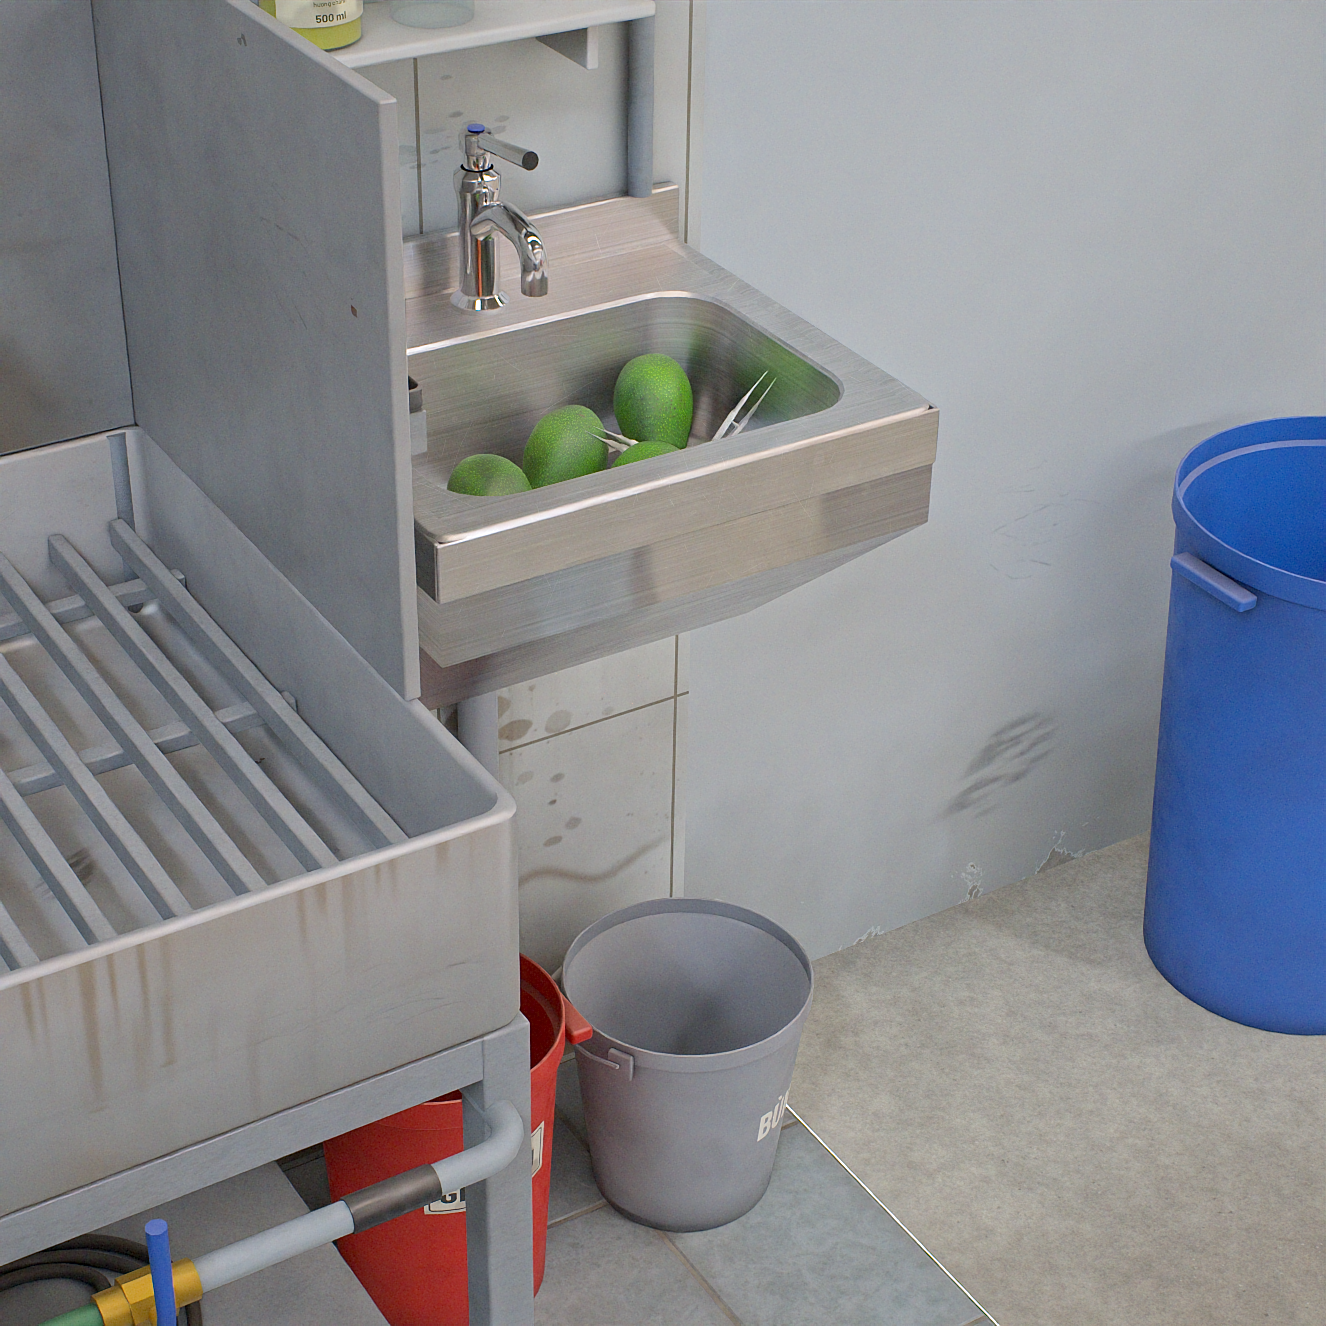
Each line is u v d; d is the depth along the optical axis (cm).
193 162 169.7
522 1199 170.3
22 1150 145.2
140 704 191.8
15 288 185.1
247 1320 202.8
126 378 193.4
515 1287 174.2
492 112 201.9
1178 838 261.0
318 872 148.1
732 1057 223.9
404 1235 218.2
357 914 150.5
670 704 242.7
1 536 193.2
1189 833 258.8
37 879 173.2
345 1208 156.0
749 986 243.8
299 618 176.0
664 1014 247.3
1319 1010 261.9
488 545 172.9
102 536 198.0
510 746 234.3
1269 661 241.0
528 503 175.7
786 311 203.2
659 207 213.2
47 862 159.9
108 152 183.9
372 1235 219.9
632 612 183.9
